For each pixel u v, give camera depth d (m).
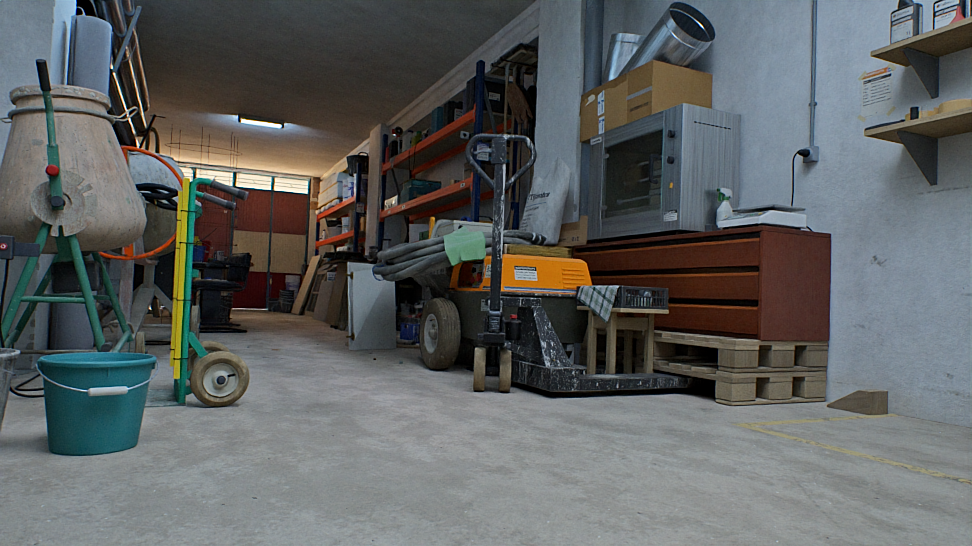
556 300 3.393
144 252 3.943
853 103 3.004
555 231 4.325
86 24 3.469
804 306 2.966
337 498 1.339
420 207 7.692
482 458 1.719
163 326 4.466
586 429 2.163
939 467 1.816
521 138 2.910
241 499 1.310
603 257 3.955
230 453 1.670
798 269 2.952
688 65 3.730
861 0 2.993
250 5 5.571
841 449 2.002
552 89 4.816
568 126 4.584
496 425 2.172
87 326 3.476
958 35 2.454
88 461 1.545
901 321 2.754
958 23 2.380
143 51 6.769
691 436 2.114
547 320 2.968
